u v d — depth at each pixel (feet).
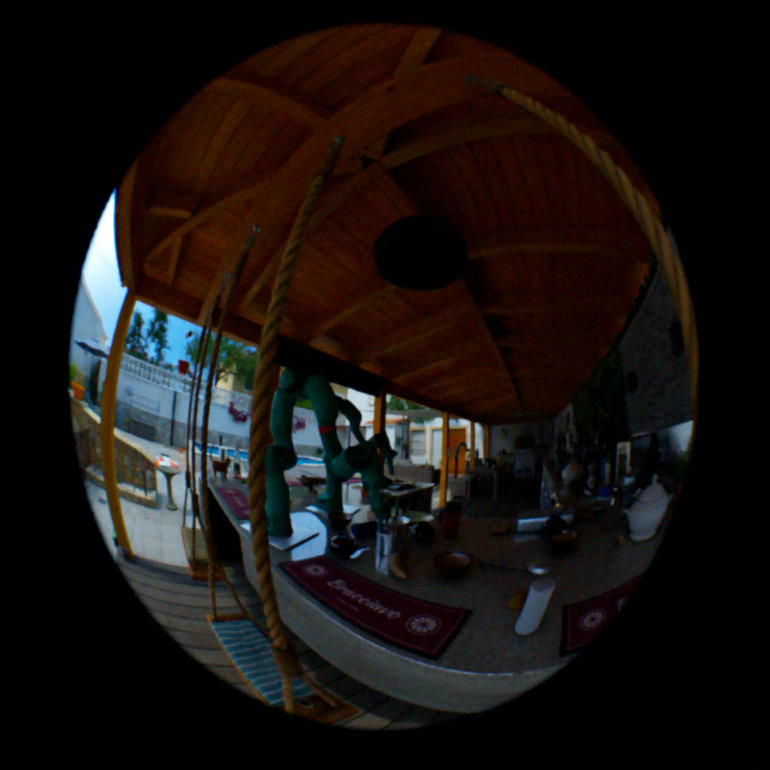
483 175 2.867
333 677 1.510
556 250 3.266
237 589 3.491
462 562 2.083
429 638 0.943
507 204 3.289
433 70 0.594
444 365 12.149
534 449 26.329
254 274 5.122
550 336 7.311
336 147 1.234
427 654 0.756
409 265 3.707
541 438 24.769
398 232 3.035
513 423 28.624
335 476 2.915
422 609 1.365
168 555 2.788
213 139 1.398
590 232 2.543
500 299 6.395
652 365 1.968
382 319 7.991
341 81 1.287
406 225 2.933
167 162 1.036
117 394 12.051
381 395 11.187
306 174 1.735
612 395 4.700
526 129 1.296
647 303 1.829
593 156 0.167
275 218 2.257
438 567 1.924
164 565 2.203
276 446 2.999
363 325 8.223
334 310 6.841
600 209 1.926
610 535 1.244
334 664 1.900
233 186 2.653
